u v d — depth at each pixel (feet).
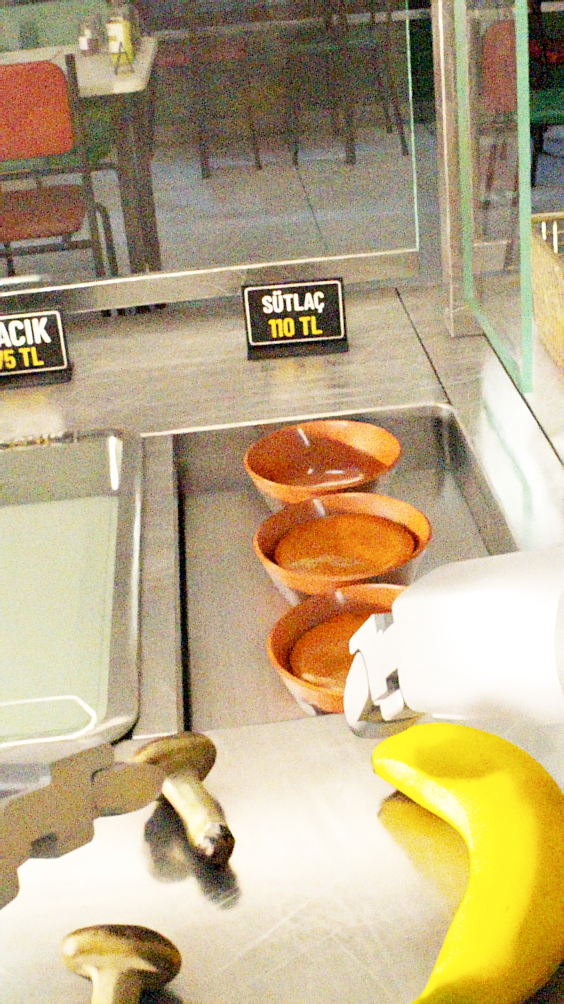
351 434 2.708
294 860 1.595
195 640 2.301
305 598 2.229
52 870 1.588
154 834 1.644
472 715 1.067
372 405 2.777
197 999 1.402
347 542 2.329
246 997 1.404
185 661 2.657
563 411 2.710
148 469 2.564
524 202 2.380
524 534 2.274
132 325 3.282
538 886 1.374
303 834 1.636
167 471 2.552
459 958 1.334
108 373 3.008
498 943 1.329
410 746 1.637
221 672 2.213
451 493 2.740
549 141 17.711
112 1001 1.326
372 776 1.731
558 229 14.059
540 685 0.976
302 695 1.946
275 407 2.791
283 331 3.061
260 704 2.130
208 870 1.584
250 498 2.760
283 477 2.683
